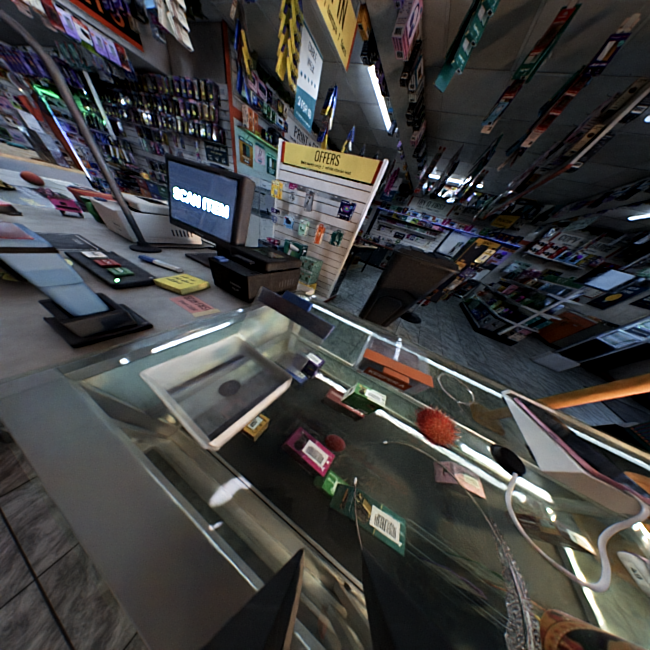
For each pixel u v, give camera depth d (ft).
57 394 0.543
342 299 8.462
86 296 0.697
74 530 0.363
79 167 13.033
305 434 0.942
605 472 0.665
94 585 1.458
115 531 0.374
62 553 1.534
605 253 12.076
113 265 1.227
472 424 4.041
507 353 8.346
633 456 1.058
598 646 0.342
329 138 10.867
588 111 4.712
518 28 3.577
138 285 1.190
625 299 10.610
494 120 3.607
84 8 5.238
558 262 13.197
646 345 8.001
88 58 7.225
